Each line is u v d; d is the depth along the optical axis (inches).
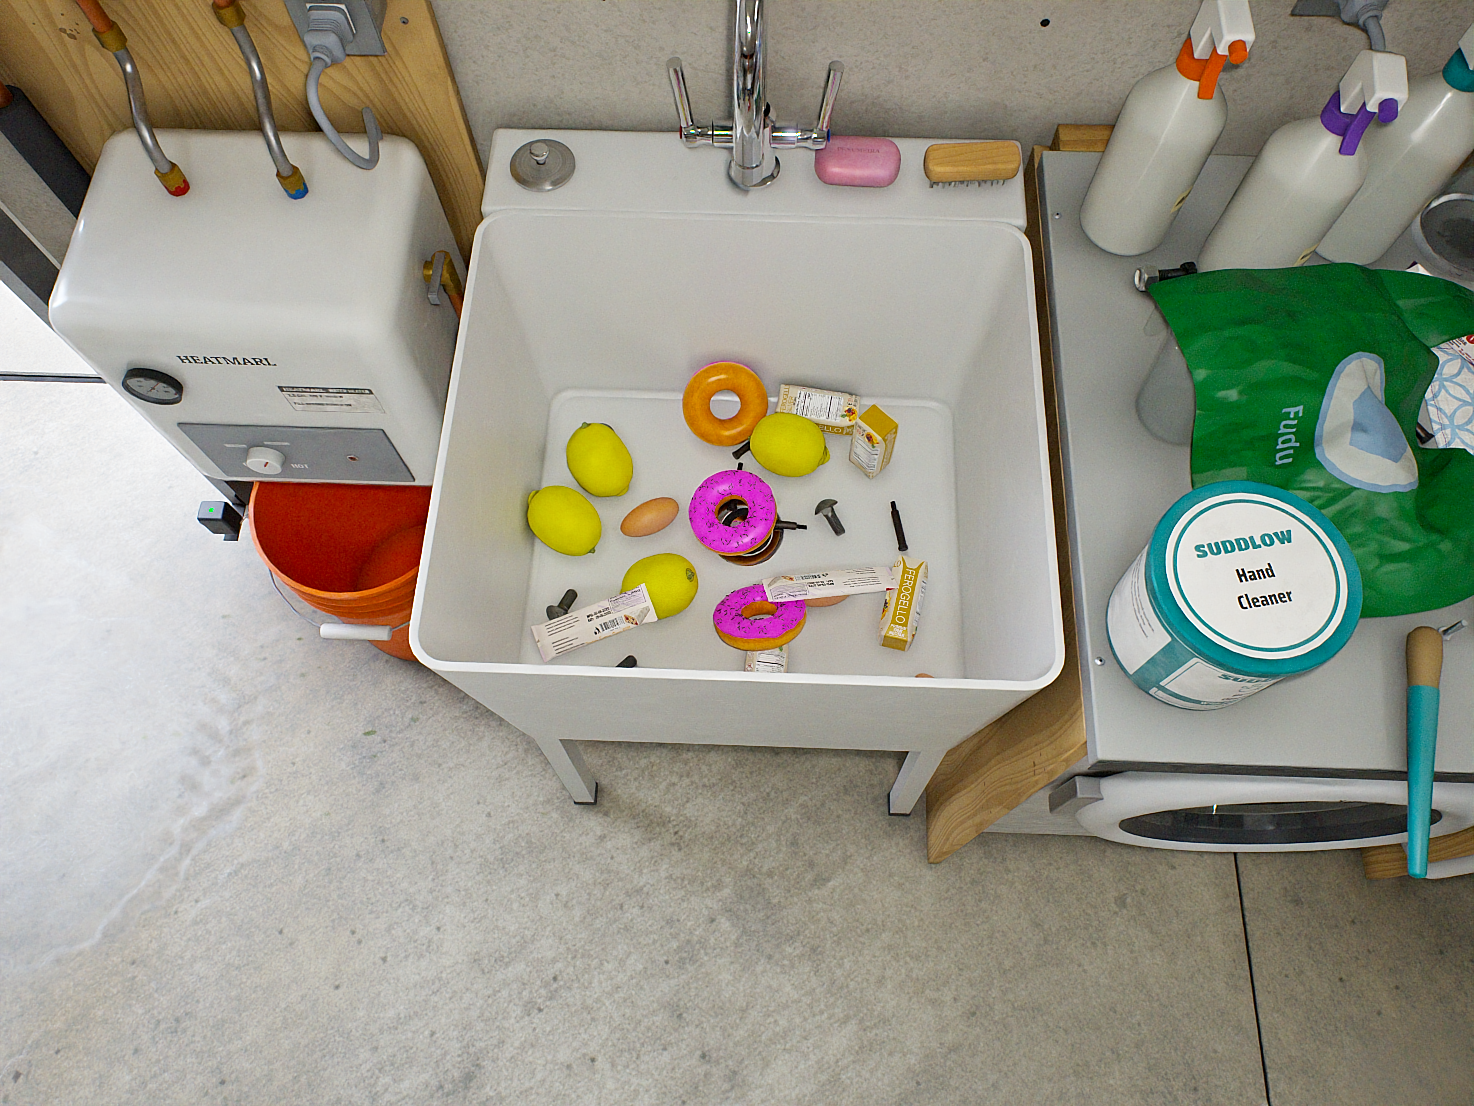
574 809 67.12
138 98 39.90
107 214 41.68
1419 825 32.12
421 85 42.18
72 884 65.52
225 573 73.41
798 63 41.34
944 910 64.68
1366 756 33.46
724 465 52.12
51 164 44.46
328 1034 62.20
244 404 44.73
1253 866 65.58
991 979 63.17
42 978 63.45
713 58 41.26
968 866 65.67
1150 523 36.58
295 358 41.30
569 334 49.70
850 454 51.36
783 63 41.36
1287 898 64.85
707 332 49.19
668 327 48.97
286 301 40.08
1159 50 40.17
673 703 39.35
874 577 47.59
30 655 71.21
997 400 44.72
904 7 38.85
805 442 49.57
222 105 43.52
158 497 75.68
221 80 42.32
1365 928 64.17
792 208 42.86
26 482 76.19
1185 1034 61.98
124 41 39.32
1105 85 41.77
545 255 44.94
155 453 77.05
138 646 71.41
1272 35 39.38
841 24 39.62
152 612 72.34
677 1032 62.15
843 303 47.01
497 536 44.80
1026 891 65.08
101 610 72.41
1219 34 31.73
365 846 66.31
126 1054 61.85
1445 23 38.64
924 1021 62.31
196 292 40.24
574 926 64.43
